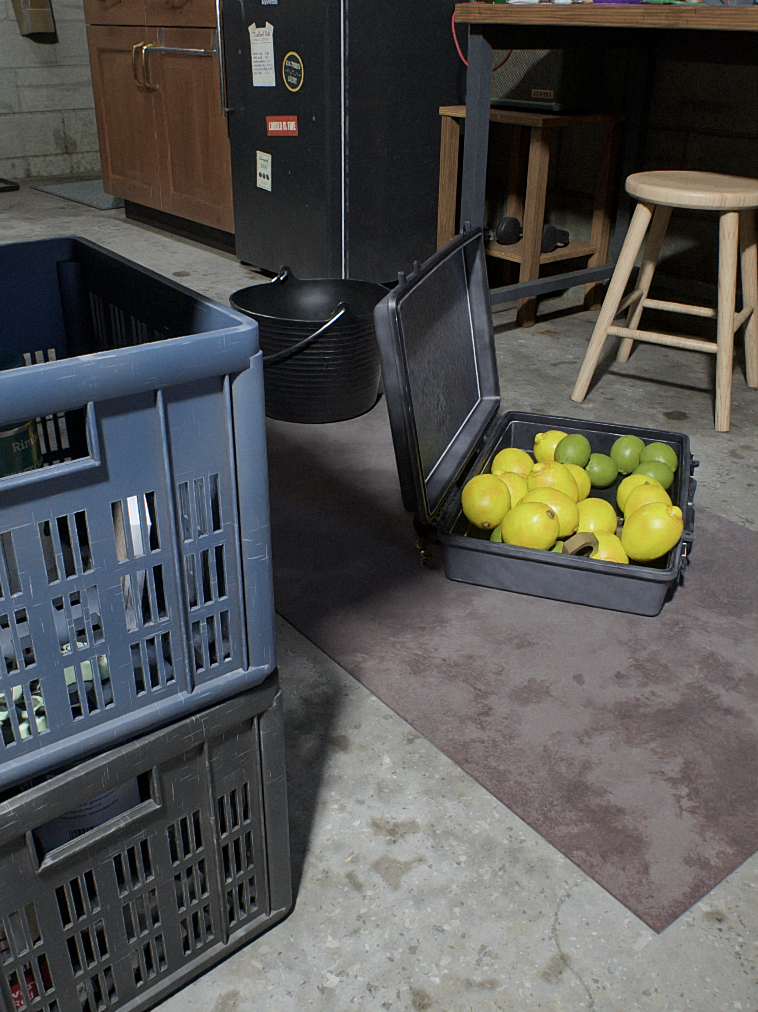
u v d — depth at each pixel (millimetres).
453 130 2490
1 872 620
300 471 1684
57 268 810
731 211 1768
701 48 2152
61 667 600
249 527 640
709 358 2283
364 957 820
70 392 526
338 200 2525
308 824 956
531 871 906
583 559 1268
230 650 682
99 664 686
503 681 1161
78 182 4485
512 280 2850
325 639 1234
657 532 1268
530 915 861
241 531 642
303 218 2614
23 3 4301
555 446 1608
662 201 1782
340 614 1286
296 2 2372
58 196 4165
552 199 2692
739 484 1666
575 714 1107
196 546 627
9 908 635
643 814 968
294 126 2525
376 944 832
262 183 2721
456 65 2608
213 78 2849
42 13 4267
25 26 4349
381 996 787
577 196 2627
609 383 2116
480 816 968
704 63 2220
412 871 904
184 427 586
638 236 1867
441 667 1184
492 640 1237
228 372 582
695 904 872
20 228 3552
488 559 1319
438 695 1135
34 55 4464
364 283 1993
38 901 651
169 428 580
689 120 2293
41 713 632
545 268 2788
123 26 3211
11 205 3975
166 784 693
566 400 2019
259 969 808
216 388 589
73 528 567
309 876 897
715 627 1268
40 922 659
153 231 3519
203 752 703
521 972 808
